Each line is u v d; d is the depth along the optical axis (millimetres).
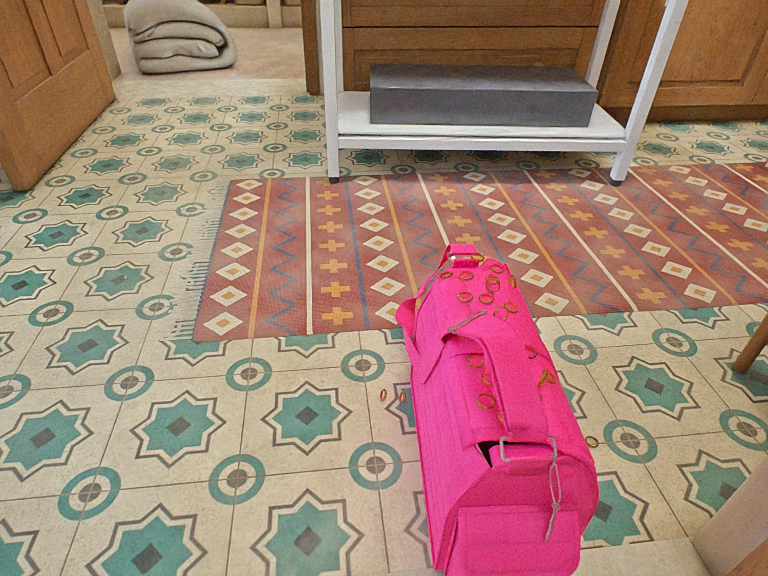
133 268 1096
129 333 934
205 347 909
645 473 726
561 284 1074
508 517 512
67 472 708
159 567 611
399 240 1198
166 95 2036
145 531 645
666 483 714
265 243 1176
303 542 638
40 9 1463
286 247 1164
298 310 989
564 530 510
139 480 701
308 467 722
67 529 645
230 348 908
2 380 838
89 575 602
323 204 1331
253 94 2069
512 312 625
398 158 1590
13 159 1296
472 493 498
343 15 1530
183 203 1330
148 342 916
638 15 1594
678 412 814
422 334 718
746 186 1471
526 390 469
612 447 759
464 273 693
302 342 924
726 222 1300
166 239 1190
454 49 1636
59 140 1527
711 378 875
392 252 1157
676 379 871
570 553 510
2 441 746
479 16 1577
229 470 716
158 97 2014
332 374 864
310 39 1944
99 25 2071
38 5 1454
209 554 624
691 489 707
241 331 938
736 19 1641
